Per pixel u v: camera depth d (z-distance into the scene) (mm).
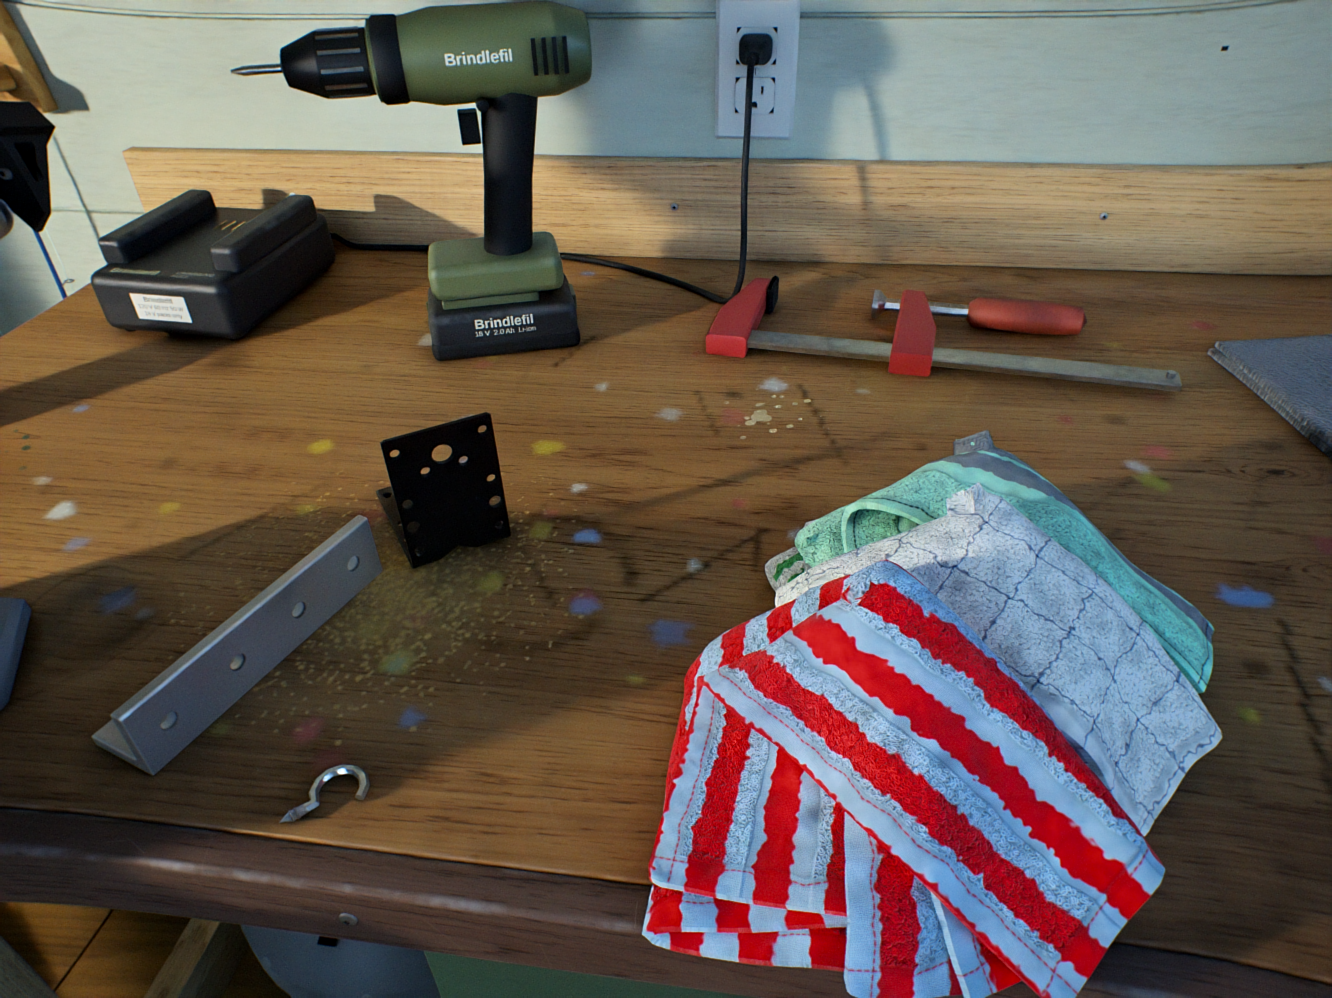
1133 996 326
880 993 316
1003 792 337
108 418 663
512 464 603
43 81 882
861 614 364
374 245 906
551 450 615
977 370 671
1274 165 764
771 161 815
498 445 622
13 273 1026
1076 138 780
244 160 880
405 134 864
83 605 503
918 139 800
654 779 402
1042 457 592
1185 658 408
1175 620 423
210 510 570
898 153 809
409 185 871
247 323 751
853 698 356
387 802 397
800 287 814
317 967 873
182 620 492
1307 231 779
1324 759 402
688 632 474
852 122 799
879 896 326
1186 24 721
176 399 682
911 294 744
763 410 648
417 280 848
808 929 332
